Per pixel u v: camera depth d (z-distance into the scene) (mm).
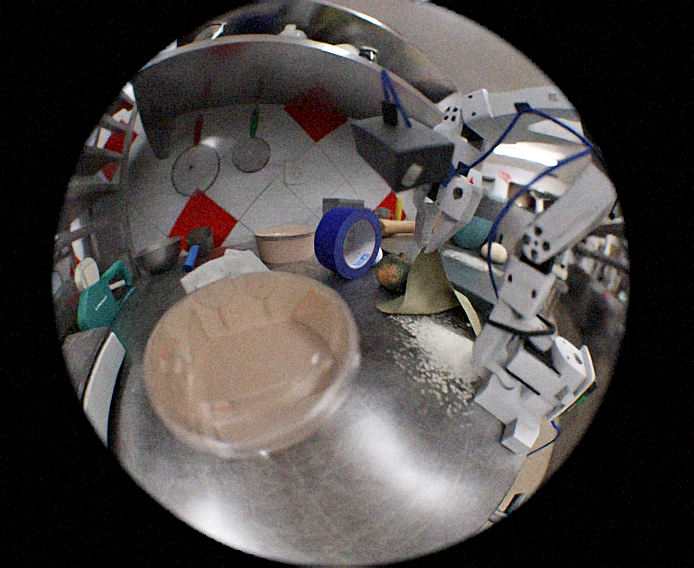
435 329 169
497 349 83
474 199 111
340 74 205
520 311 60
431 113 326
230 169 385
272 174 468
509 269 69
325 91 290
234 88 180
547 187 1030
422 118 380
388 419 85
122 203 144
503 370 73
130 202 193
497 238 493
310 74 200
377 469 52
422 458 54
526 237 55
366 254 296
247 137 359
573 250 809
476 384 97
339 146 530
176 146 230
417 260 205
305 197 566
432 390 103
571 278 772
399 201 624
